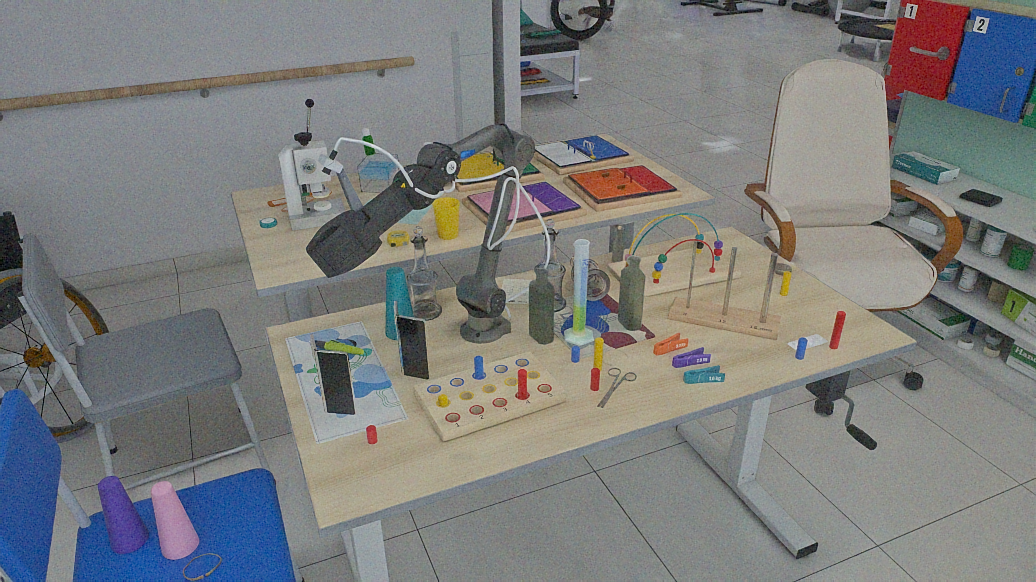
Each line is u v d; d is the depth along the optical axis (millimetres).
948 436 2570
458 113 3858
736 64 7142
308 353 1742
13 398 1453
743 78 6694
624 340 1774
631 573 2094
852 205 2842
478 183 2434
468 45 4853
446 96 3794
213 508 1710
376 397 1597
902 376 2867
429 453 1449
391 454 1448
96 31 3069
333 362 1483
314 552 2170
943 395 2764
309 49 3430
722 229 2300
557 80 6222
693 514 2279
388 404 1576
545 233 1685
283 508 2318
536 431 1501
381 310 1910
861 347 1744
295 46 3400
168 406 2758
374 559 1832
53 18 2991
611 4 8453
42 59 3039
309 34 3400
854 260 2572
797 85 2740
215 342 2296
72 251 3419
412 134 3814
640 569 2105
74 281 3473
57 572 2118
